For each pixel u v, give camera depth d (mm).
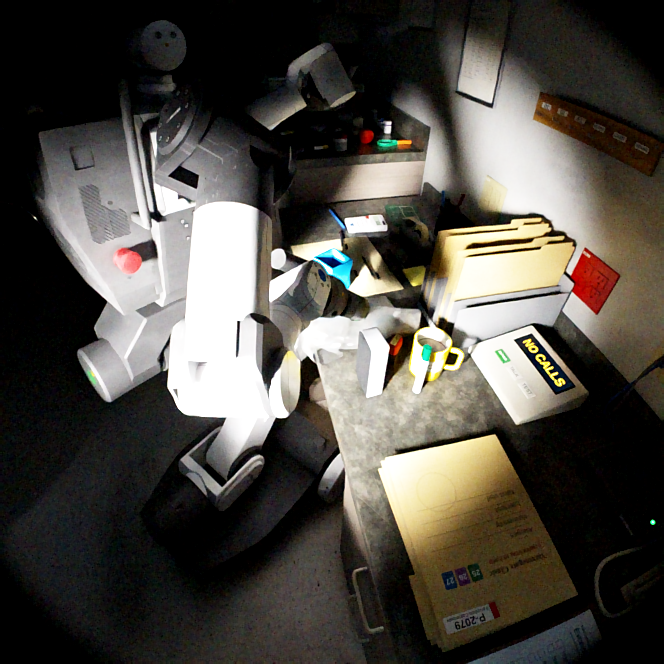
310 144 1532
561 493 623
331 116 1917
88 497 1305
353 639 1011
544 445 696
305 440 1282
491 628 457
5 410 1572
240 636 1009
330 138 1532
